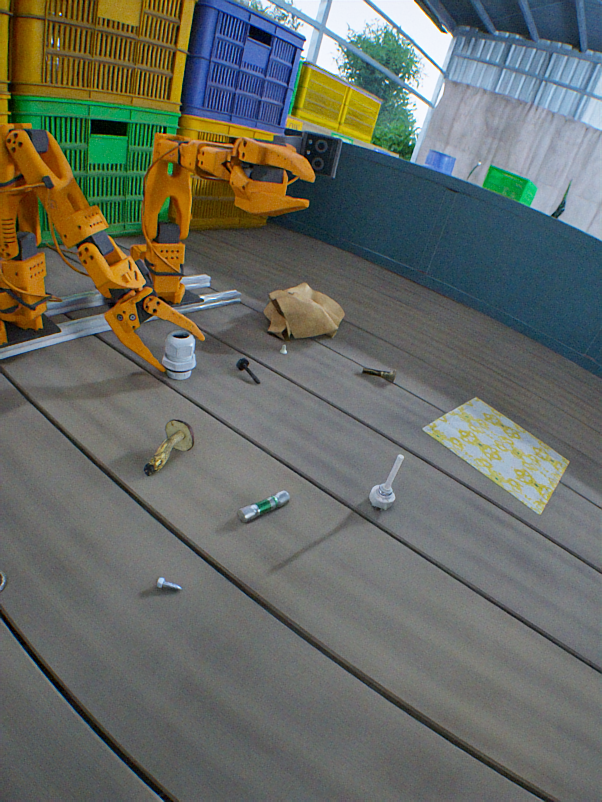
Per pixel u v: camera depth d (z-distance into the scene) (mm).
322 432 515
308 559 368
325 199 1261
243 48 808
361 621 336
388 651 322
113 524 336
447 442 579
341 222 1275
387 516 437
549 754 284
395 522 434
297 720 265
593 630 394
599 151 5248
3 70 474
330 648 311
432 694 303
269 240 1195
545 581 429
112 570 305
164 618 291
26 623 252
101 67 603
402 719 283
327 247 1316
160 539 340
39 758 197
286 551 368
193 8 650
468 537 448
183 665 270
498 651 347
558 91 5191
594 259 956
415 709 291
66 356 489
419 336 878
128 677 252
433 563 411
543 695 324
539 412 767
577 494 584
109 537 325
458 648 340
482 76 5633
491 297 1155
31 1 426
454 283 1192
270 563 354
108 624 273
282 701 272
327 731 264
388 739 270
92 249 378
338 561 376
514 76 5395
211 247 995
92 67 587
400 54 12628
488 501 513
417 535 429
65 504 334
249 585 332
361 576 370
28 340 458
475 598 386
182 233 535
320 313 664
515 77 5393
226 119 921
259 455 451
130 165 802
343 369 657
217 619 303
